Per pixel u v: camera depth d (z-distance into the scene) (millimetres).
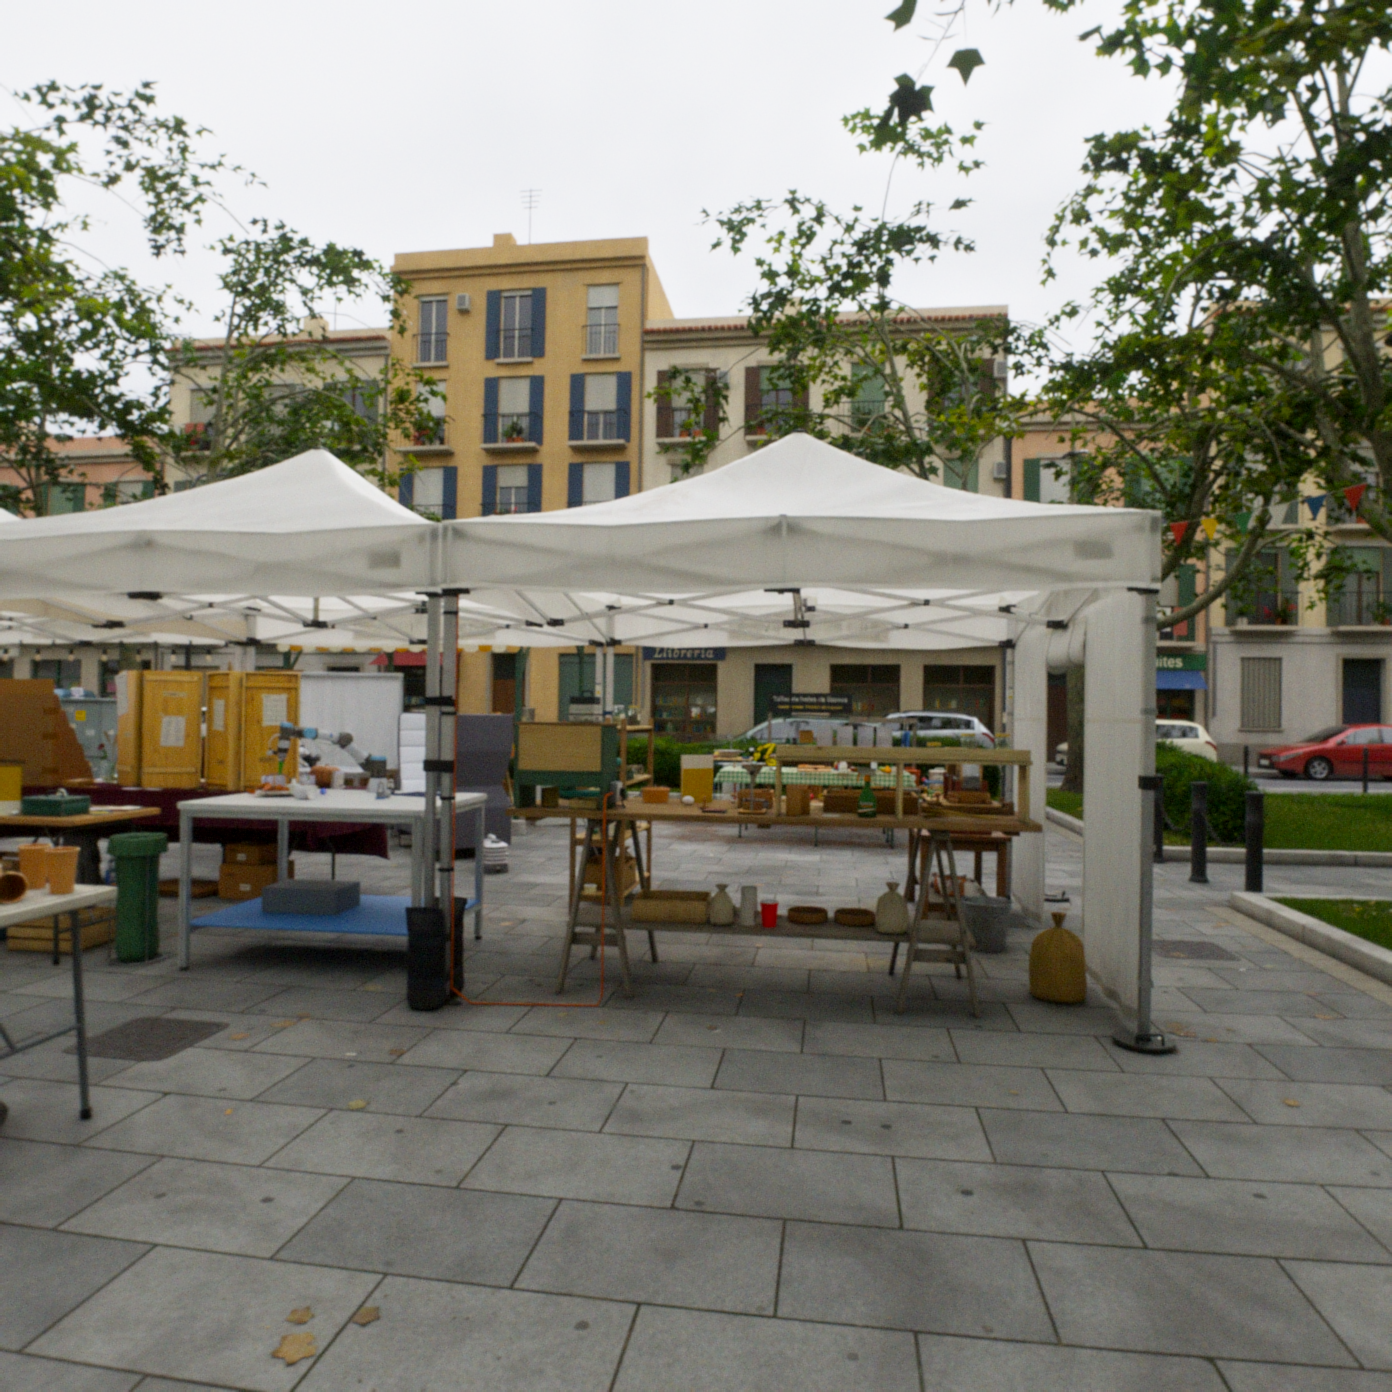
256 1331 1881
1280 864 8388
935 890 5903
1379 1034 3790
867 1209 2414
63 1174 2494
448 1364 1802
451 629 4093
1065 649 4975
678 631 6997
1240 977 4651
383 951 4949
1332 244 13409
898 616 6797
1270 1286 2076
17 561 4433
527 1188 2497
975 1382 1771
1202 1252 2218
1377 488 9540
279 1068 3298
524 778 4268
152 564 4331
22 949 4757
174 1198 2393
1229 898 6750
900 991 4048
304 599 7361
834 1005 4148
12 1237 2184
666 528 3948
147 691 6330
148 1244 2180
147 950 4601
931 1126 2917
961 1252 2218
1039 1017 4004
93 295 16096
